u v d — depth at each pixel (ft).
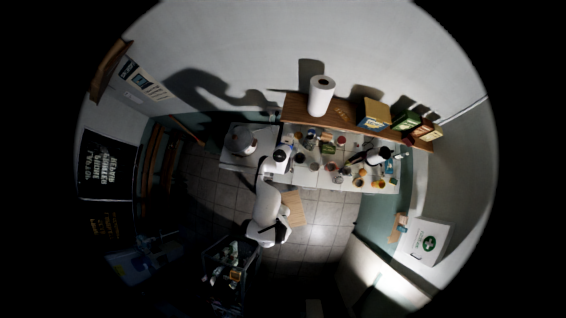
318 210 5.588
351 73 1.426
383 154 2.575
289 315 3.559
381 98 1.729
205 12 0.444
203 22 0.601
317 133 3.552
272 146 3.566
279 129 3.733
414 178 2.416
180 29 0.564
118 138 2.258
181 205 6.066
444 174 1.345
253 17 0.686
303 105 2.137
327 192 5.735
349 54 1.090
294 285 4.578
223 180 6.210
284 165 2.206
